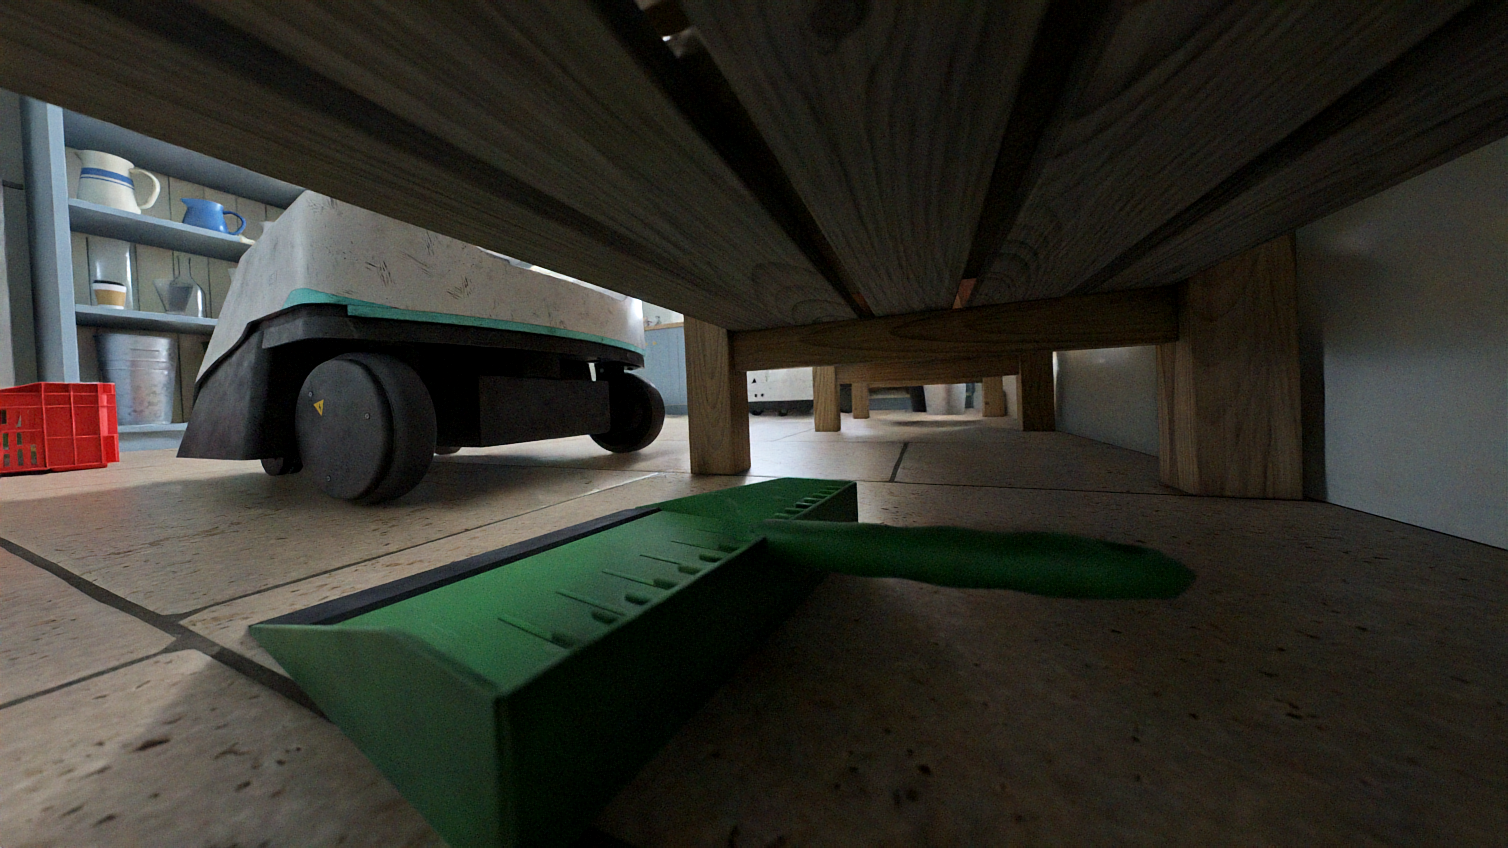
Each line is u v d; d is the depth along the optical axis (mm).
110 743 132
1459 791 102
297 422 479
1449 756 112
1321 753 114
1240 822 97
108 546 342
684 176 178
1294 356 354
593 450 958
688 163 168
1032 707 134
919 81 129
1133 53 121
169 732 136
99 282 1401
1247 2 106
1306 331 368
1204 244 286
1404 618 177
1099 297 419
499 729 85
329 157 157
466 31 106
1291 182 202
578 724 99
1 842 102
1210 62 125
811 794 107
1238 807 100
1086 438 864
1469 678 140
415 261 465
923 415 2074
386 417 418
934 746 120
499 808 85
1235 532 287
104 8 98
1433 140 170
